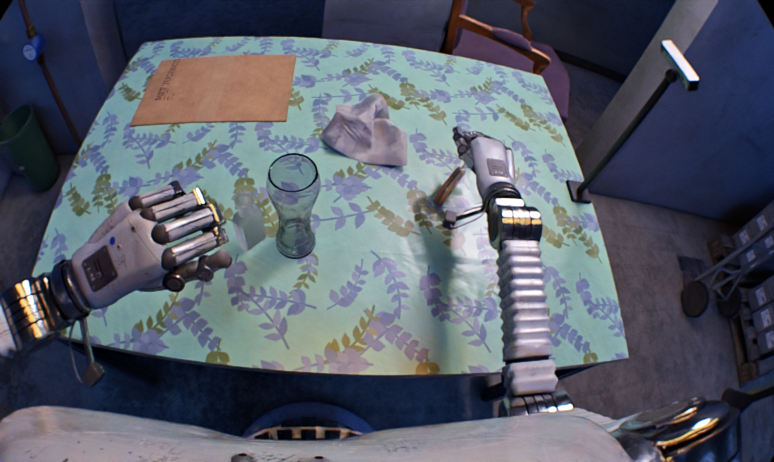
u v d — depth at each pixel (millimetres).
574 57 2538
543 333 484
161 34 2027
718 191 1837
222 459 76
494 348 673
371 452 90
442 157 866
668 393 1430
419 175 829
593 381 1415
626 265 1739
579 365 695
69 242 611
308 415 987
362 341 642
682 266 1821
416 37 1166
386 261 720
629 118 1462
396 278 707
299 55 968
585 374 1426
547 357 478
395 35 1160
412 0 1040
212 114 818
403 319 673
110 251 304
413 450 91
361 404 1252
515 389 451
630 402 1387
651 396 1413
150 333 575
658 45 1198
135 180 707
